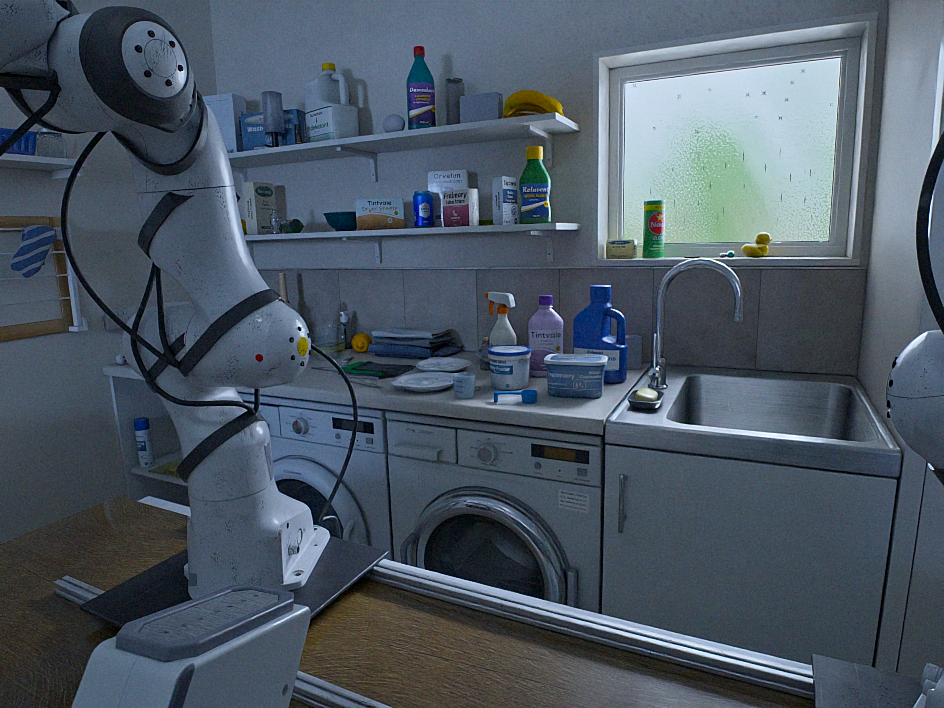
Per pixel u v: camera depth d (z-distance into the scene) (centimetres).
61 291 195.2
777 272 168.2
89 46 52.3
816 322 166.2
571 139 187.6
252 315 69.9
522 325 205.6
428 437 157.5
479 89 197.7
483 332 212.6
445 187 200.6
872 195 155.7
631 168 195.8
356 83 217.6
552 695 63.4
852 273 160.2
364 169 222.9
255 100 239.4
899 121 128.2
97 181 204.8
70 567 91.2
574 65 183.0
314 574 83.5
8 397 183.5
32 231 180.5
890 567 112.2
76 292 194.8
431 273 217.4
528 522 145.4
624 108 193.1
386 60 210.6
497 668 67.8
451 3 196.4
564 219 193.3
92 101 55.7
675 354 184.9
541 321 170.6
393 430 162.1
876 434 118.4
